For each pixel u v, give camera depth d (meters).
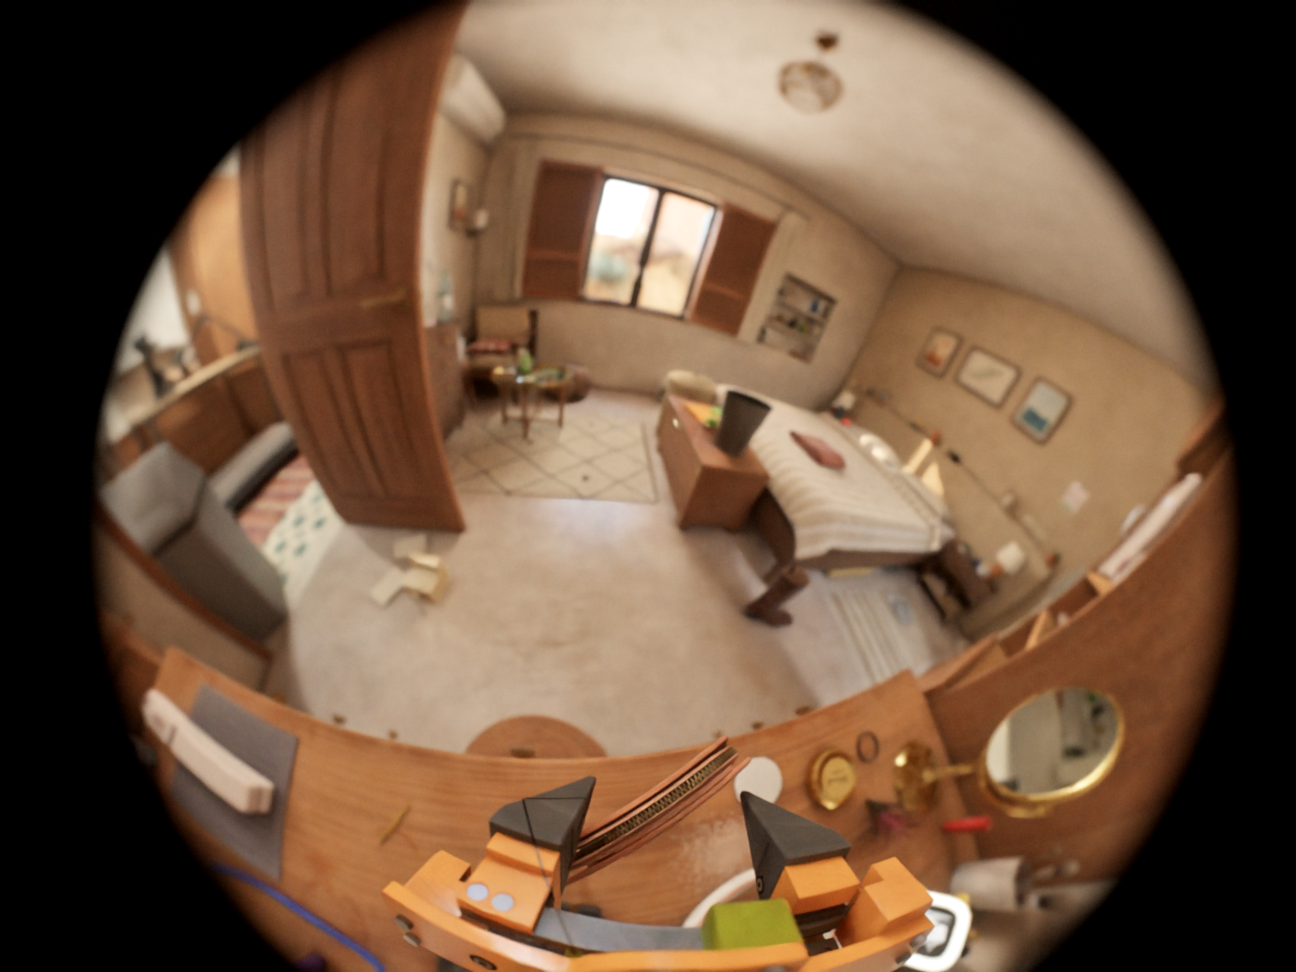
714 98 0.562
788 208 1.581
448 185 0.771
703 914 0.106
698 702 0.943
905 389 2.278
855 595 1.564
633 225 3.230
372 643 0.695
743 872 0.145
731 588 1.379
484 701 0.740
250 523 0.632
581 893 0.113
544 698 0.817
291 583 0.635
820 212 1.574
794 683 1.072
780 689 1.041
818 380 3.116
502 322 1.995
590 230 1.777
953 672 0.324
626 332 2.487
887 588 1.713
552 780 0.184
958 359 1.610
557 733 0.433
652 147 1.123
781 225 1.657
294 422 0.530
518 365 1.662
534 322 2.147
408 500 0.971
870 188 0.957
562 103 0.629
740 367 2.930
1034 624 0.329
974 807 0.159
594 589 1.184
